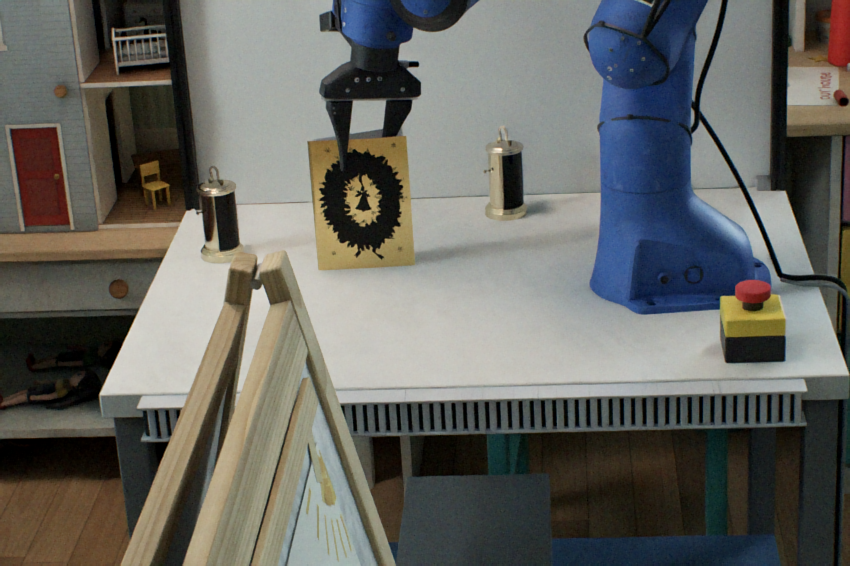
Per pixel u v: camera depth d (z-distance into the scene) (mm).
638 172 2228
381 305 2327
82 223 3357
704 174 2630
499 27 2565
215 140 2653
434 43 2579
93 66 3338
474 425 2097
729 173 2627
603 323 2240
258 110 2632
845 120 3008
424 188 2662
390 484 3470
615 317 2254
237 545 1248
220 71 2612
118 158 3660
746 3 2532
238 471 1292
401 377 2137
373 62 2298
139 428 2168
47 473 3587
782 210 2544
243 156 2660
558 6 2548
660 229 2250
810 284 2300
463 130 2625
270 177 2670
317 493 1499
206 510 1245
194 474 1382
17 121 3290
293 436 1431
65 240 3330
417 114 2620
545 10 2552
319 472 1521
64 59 3239
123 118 3552
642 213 2247
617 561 2748
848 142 3045
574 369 2130
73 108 3273
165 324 2312
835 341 2157
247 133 2646
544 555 2426
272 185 2674
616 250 2275
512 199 2564
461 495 2582
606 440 3579
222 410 1591
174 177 3578
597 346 2182
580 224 2539
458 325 2259
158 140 3640
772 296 2152
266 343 1481
